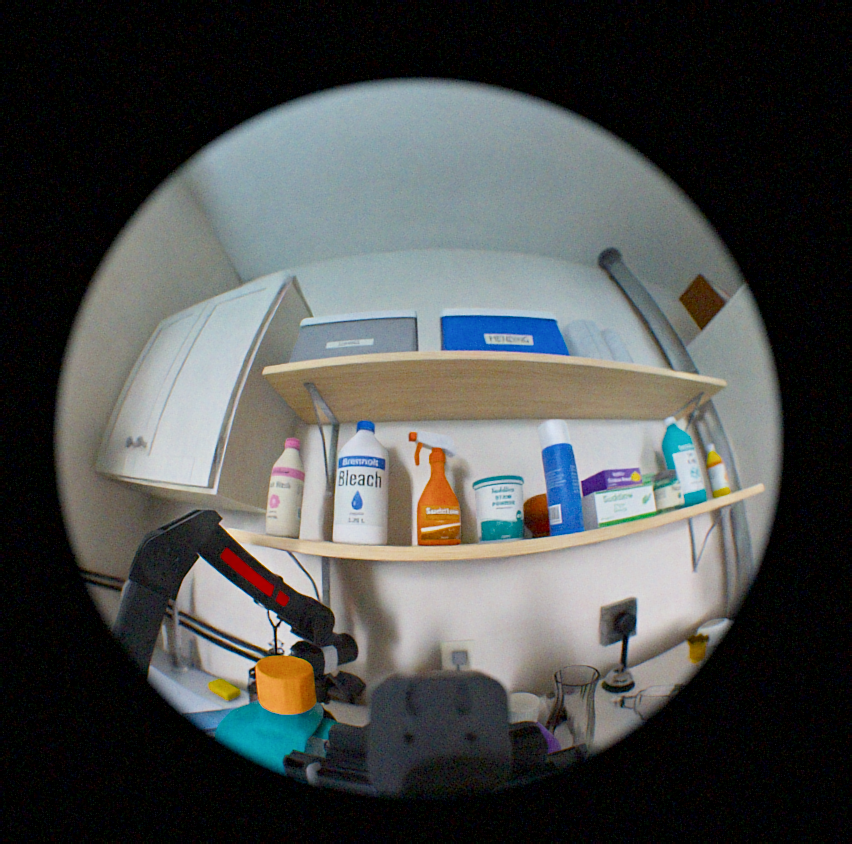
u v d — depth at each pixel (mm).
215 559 233
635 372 482
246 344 518
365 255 1154
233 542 262
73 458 350
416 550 365
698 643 255
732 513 445
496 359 493
